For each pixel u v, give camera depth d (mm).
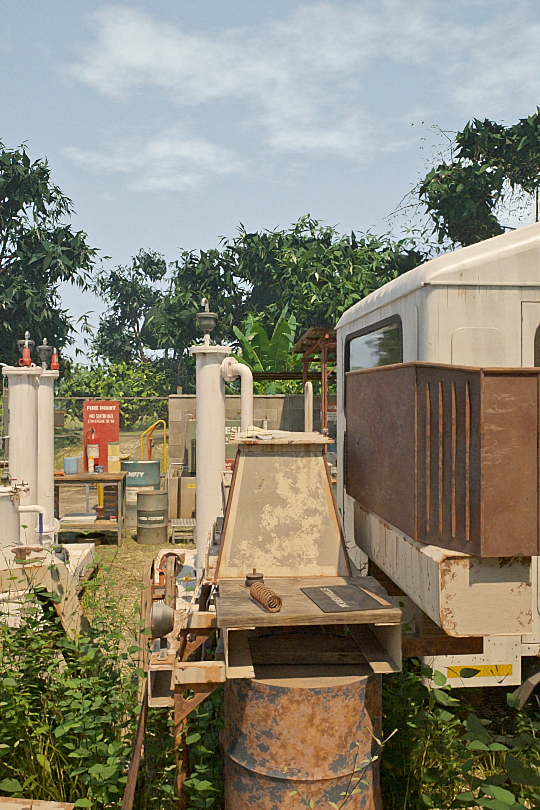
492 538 2063
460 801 2758
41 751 3308
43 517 5685
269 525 2959
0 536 5574
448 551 2145
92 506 11975
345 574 2908
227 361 5645
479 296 3231
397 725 2831
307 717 2339
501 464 2065
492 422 2062
